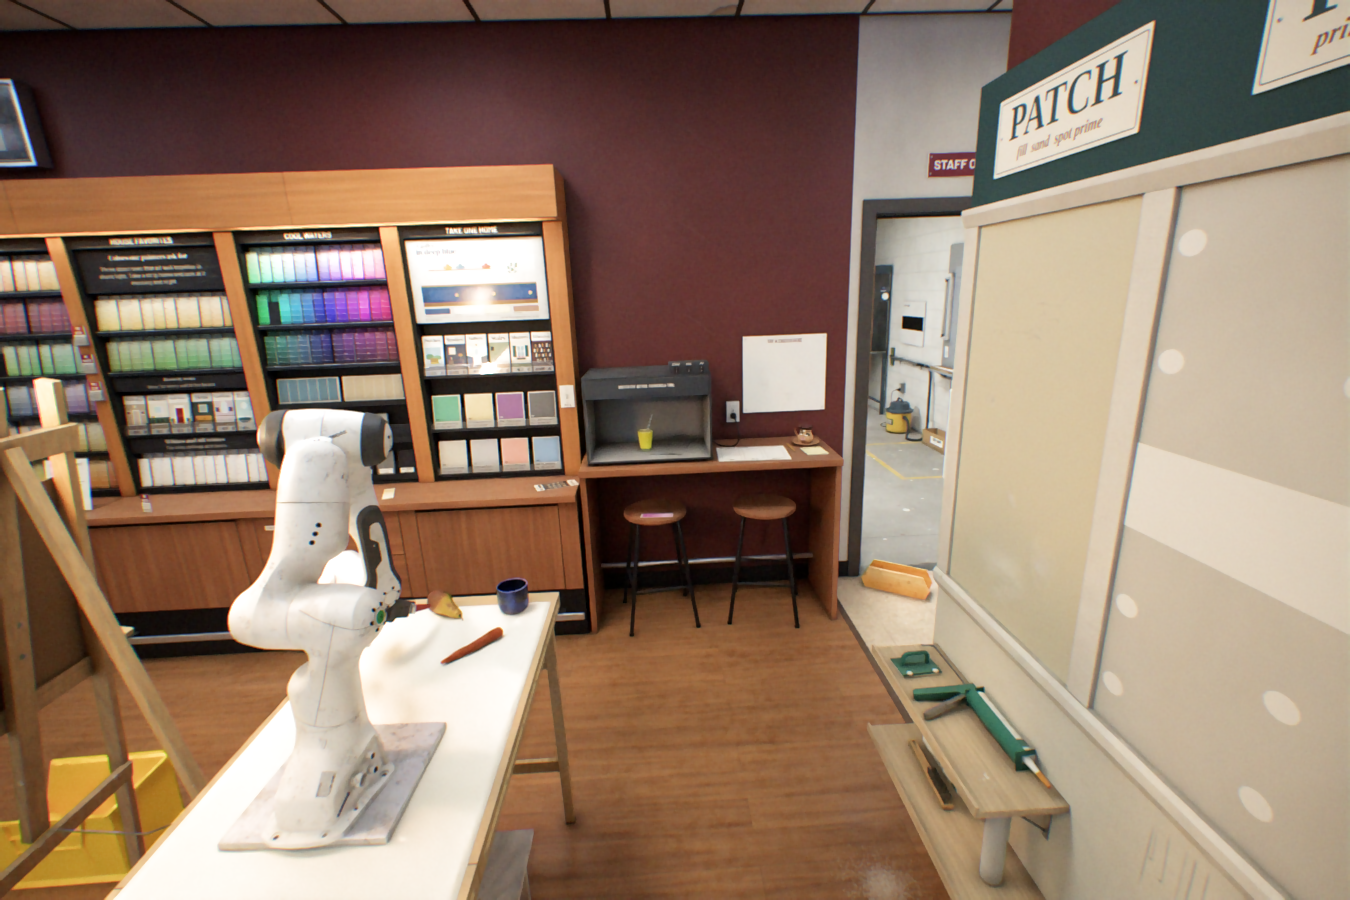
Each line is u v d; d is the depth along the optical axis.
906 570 3.521
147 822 1.981
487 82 2.912
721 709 2.566
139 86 2.851
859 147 3.065
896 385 7.781
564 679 2.805
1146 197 1.040
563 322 3.013
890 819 2.011
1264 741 0.889
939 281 6.498
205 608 3.040
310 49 2.843
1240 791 0.930
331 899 0.908
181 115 2.890
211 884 0.938
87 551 1.477
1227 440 0.925
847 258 3.206
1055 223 1.291
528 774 2.256
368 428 1.120
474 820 1.036
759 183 3.088
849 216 3.151
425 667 1.472
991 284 1.543
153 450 3.118
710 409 2.930
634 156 3.028
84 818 1.585
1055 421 1.320
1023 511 1.452
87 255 2.861
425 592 3.040
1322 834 0.815
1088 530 1.234
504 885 1.568
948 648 1.871
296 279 2.942
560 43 2.883
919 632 3.076
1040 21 1.458
